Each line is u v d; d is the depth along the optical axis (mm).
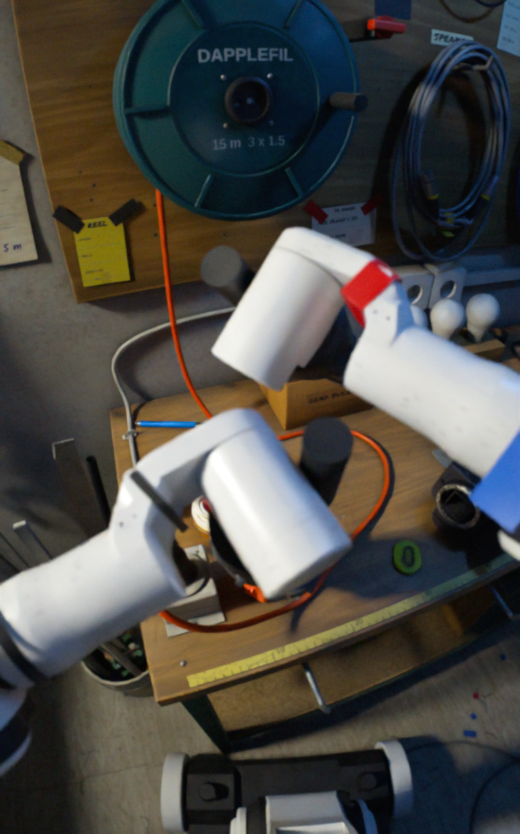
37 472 826
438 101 572
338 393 709
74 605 238
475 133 623
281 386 337
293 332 316
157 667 445
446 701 1072
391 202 635
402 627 1074
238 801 780
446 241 755
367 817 448
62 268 597
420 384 262
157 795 917
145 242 597
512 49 529
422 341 269
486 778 893
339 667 1005
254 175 456
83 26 391
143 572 246
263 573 250
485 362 259
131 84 357
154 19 322
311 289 309
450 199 697
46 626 232
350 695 950
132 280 628
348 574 528
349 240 695
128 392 778
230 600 508
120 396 777
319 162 467
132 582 244
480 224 704
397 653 1021
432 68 492
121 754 996
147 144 401
